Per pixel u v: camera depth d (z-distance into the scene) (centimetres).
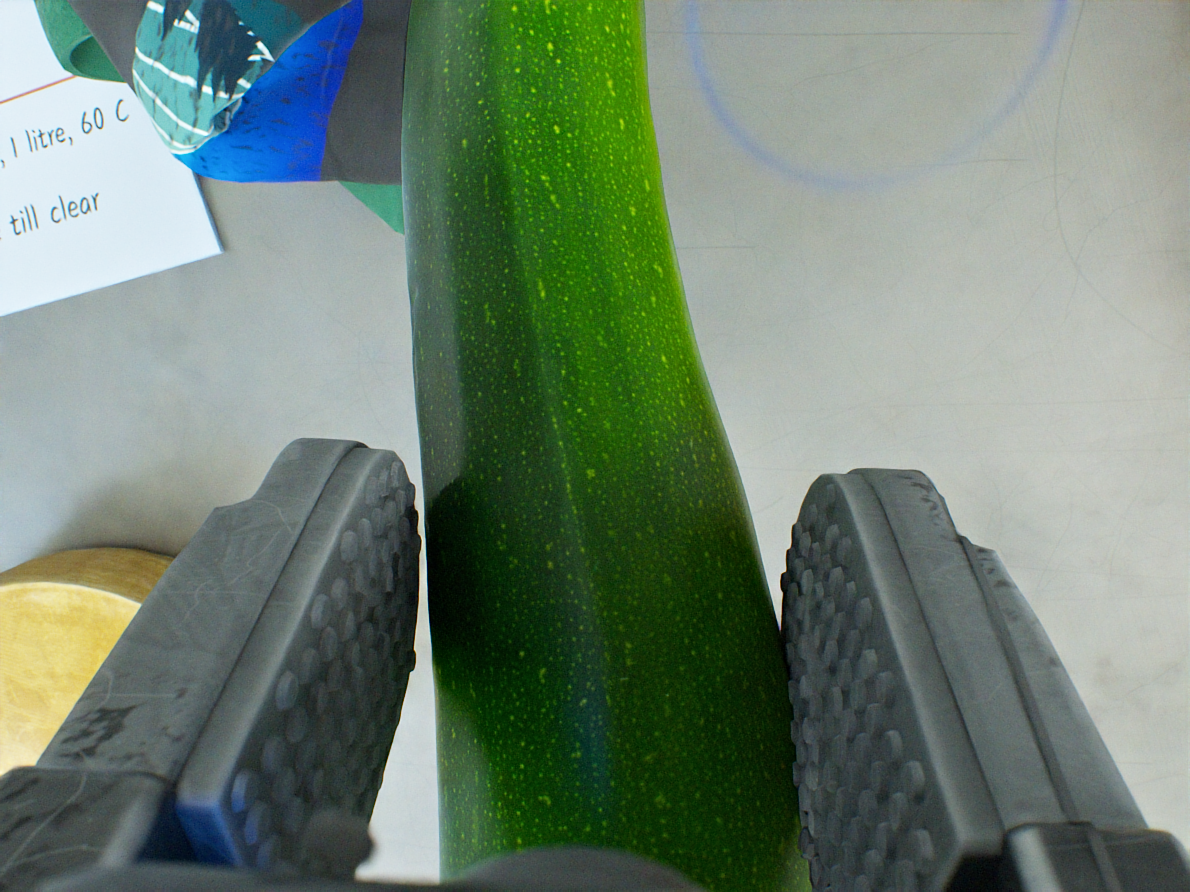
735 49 19.0
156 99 18.0
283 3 16.8
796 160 19.5
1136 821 5.5
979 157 18.8
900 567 7.5
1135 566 20.9
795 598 10.2
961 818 5.5
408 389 22.8
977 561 7.5
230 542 7.3
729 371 21.2
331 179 19.7
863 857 7.2
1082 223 18.8
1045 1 17.7
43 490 25.8
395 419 23.1
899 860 6.4
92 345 24.0
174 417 24.3
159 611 6.6
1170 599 21.0
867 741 7.2
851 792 7.5
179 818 5.5
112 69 20.6
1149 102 18.0
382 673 9.4
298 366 23.1
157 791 5.3
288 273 22.4
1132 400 19.8
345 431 23.5
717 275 20.5
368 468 8.5
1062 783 5.6
